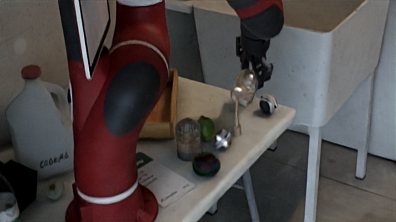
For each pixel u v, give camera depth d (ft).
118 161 4.121
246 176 6.006
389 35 8.190
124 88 3.896
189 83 6.300
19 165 4.724
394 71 8.377
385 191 8.509
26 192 4.649
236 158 5.144
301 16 8.225
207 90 6.155
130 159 4.212
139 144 5.403
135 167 4.365
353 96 8.919
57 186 4.774
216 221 8.180
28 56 5.584
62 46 5.909
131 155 4.198
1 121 5.507
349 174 8.876
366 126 8.269
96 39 3.808
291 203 8.405
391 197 8.394
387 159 9.130
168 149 5.312
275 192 8.624
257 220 6.212
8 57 5.396
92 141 4.039
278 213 8.246
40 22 5.604
